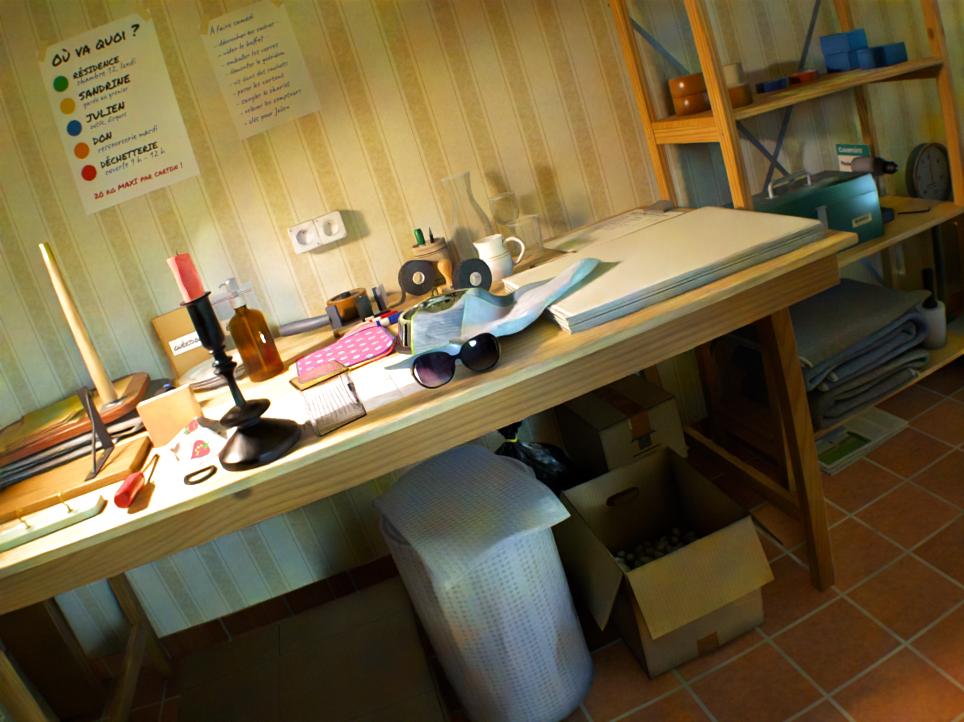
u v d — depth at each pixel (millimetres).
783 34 1863
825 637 1245
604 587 1276
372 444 1002
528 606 1193
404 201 1715
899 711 1015
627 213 1779
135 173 1536
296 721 1324
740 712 1158
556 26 1703
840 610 1294
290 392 1236
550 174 1791
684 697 1240
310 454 951
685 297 1069
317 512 1847
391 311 1575
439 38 1641
